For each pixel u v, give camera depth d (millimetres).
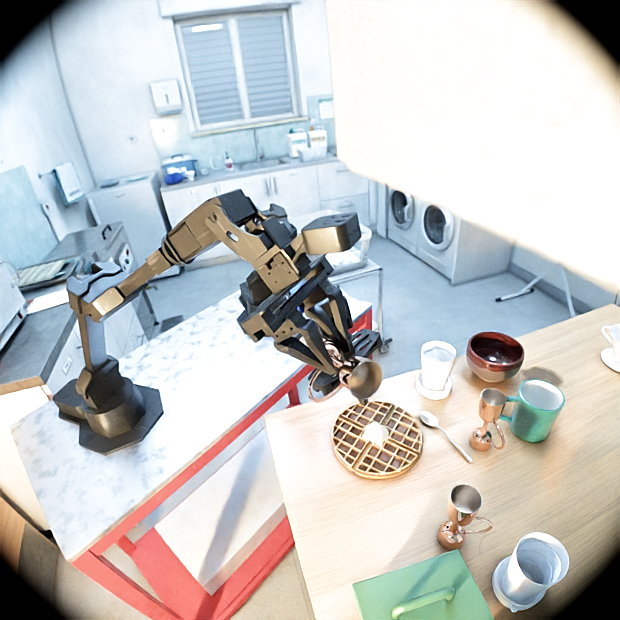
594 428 616
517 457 596
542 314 2401
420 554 484
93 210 2958
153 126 3363
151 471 673
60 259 1752
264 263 362
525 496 533
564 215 75
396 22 114
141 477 662
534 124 76
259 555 1163
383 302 2760
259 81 3600
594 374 732
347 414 715
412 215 3223
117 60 2970
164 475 664
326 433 694
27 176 2087
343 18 150
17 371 970
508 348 770
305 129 3810
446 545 479
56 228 2422
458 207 113
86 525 578
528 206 85
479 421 675
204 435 741
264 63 3520
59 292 1413
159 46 3019
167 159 3423
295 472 628
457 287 2836
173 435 748
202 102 3549
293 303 359
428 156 121
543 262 2586
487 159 94
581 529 467
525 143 80
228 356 965
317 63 3496
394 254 3500
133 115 3261
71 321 1229
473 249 2731
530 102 75
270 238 349
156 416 788
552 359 792
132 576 1236
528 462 584
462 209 111
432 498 557
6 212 1786
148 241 3301
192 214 366
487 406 559
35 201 2154
